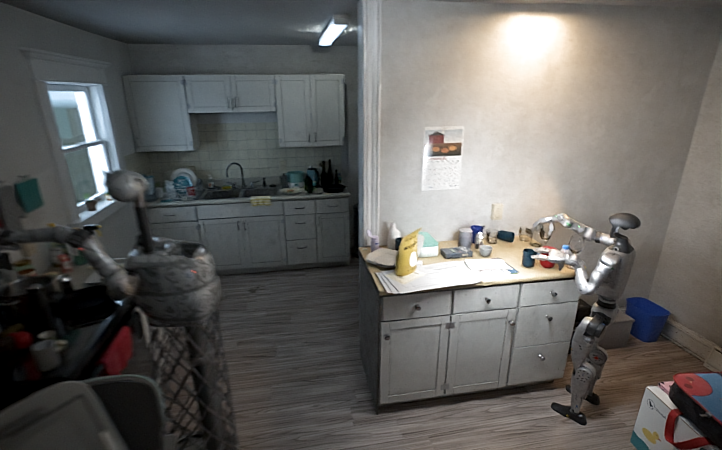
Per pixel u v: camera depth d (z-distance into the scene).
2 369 1.499
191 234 4.021
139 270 1.453
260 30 3.203
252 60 4.142
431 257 2.492
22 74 2.305
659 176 2.903
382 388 2.318
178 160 4.342
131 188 1.425
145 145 3.923
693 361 2.845
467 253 2.477
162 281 1.455
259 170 4.527
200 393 1.724
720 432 1.249
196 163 4.384
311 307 3.635
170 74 4.056
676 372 2.737
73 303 1.981
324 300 3.755
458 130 2.524
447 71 2.392
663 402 1.485
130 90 3.738
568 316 2.379
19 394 1.457
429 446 2.188
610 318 2.139
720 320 2.732
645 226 3.032
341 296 3.826
